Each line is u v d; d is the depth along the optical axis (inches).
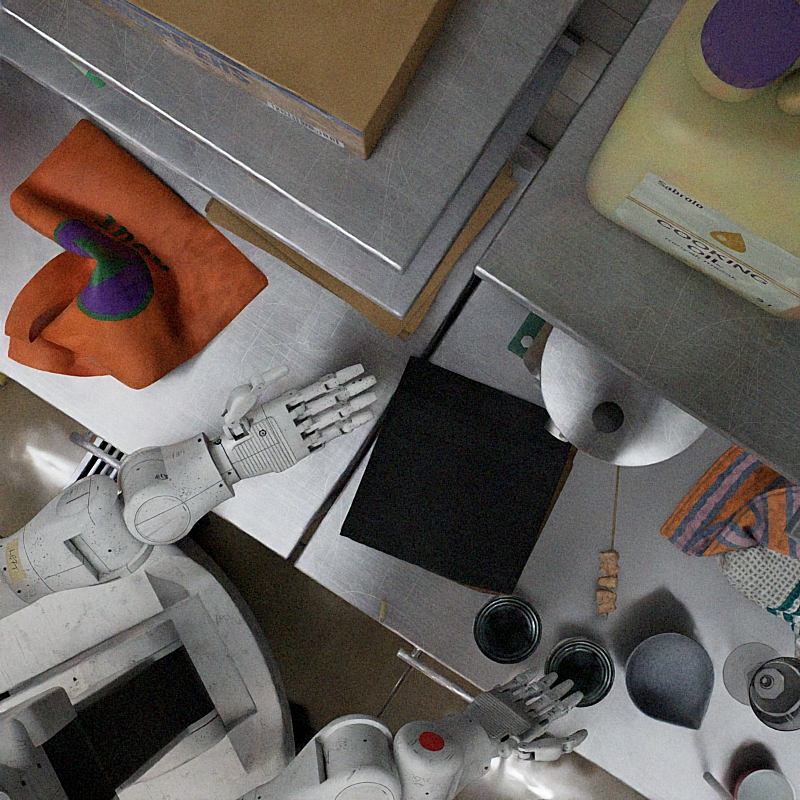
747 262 34.71
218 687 93.62
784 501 69.41
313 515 71.52
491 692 66.39
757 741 70.86
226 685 93.62
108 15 38.84
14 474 105.77
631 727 70.88
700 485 71.01
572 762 105.30
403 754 59.87
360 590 71.03
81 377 71.66
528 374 71.28
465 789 105.25
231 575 105.61
